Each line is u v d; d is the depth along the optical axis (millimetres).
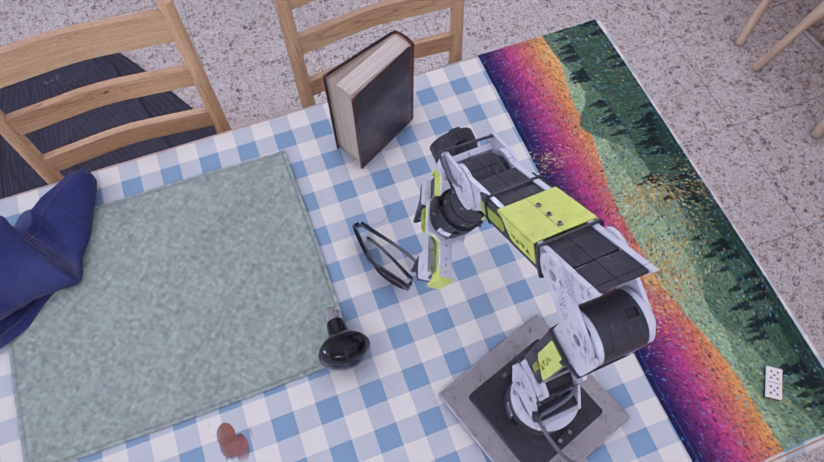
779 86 2111
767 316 991
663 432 917
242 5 2249
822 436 917
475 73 1190
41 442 903
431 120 1145
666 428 920
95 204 1069
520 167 698
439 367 955
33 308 981
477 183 690
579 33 1232
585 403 908
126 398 930
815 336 1749
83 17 2221
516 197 650
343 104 969
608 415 916
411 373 951
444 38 1355
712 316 991
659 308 996
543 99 1165
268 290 1002
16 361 951
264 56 2153
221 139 1125
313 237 1041
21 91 2071
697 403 934
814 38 1912
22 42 1021
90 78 2101
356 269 1022
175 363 952
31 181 1930
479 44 2180
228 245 1034
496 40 2188
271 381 941
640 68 2140
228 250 1030
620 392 941
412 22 2220
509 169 704
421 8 1269
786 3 2267
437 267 838
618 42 2187
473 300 1001
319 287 1004
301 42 1208
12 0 2253
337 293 1004
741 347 970
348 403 932
